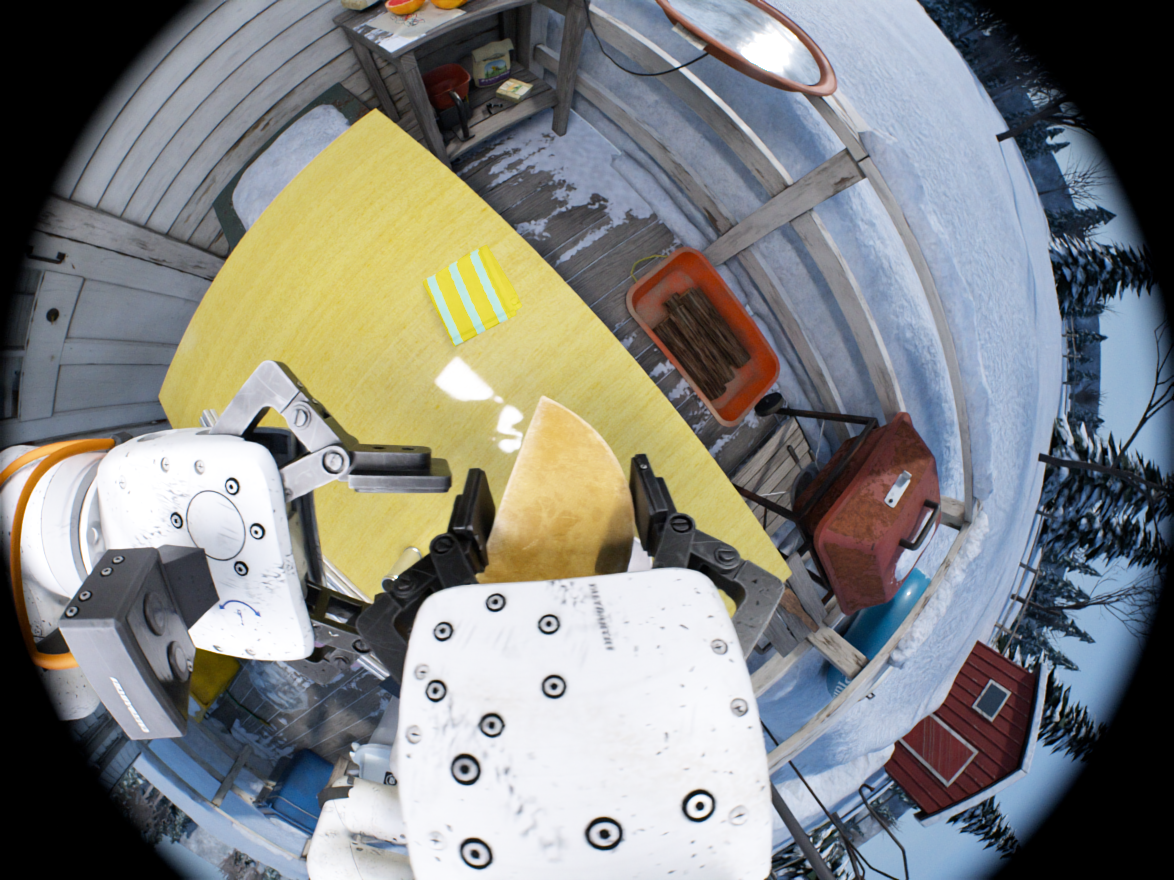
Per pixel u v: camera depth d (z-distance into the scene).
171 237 0.363
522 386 0.459
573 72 0.694
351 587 0.448
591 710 0.060
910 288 0.926
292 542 0.095
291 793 0.858
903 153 0.314
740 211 1.000
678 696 0.062
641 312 1.250
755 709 0.059
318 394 0.406
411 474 0.110
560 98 0.838
